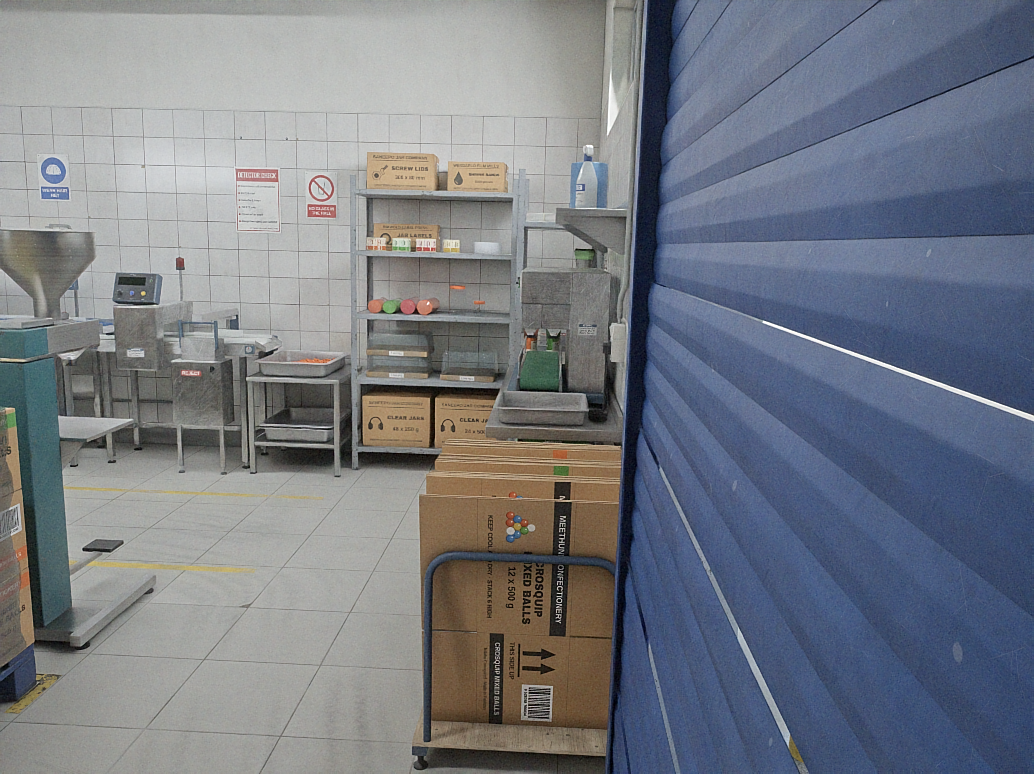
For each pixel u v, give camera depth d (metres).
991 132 0.407
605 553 2.068
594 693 2.206
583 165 3.076
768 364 0.776
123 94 5.153
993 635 0.376
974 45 0.431
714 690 0.937
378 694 2.548
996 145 0.402
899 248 0.523
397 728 2.373
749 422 0.846
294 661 2.734
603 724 2.238
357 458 5.026
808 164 0.709
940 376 0.462
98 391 5.339
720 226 1.074
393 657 2.778
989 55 0.419
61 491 2.865
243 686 2.572
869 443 0.525
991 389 0.407
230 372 4.879
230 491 4.549
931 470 0.439
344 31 5.025
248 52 5.073
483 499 2.036
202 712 2.425
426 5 4.977
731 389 0.955
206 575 3.409
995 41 0.411
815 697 0.620
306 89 5.096
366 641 2.884
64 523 2.890
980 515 0.388
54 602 2.847
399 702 2.507
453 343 5.333
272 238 5.266
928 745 0.434
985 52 0.422
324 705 2.480
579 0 4.932
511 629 2.154
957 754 0.409
